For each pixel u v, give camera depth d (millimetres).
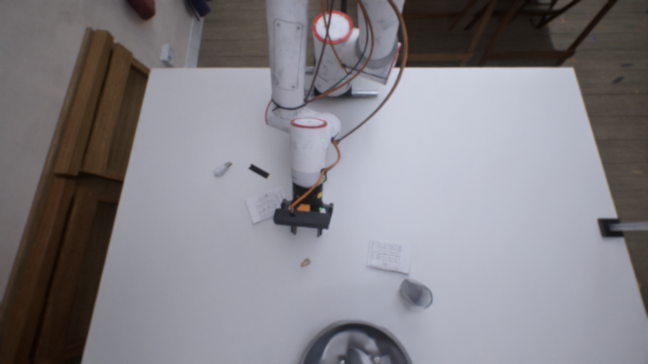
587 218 742
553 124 824
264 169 792
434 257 717
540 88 861
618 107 1753
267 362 651
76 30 1007
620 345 654
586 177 775
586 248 719
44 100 891
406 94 860
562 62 1743
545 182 772
